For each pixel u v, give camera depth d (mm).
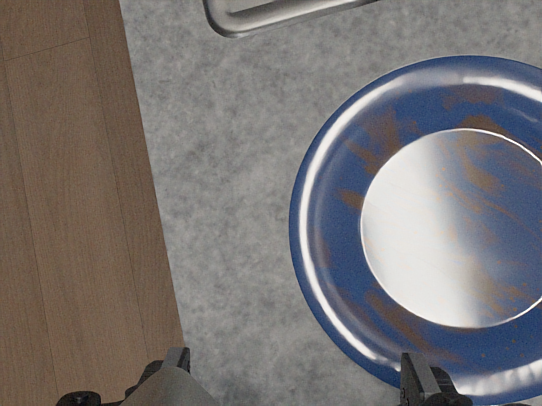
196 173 497
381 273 454
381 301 450
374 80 454
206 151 497
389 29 480
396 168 459
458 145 453
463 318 441
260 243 482
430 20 475
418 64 449
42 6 1557
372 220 459
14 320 1489
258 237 483
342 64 484
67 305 1469
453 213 449
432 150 456
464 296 442
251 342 476
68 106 1518
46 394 1457
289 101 489
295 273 450
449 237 448
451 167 452
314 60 489
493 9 468
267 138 489
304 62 490
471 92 447
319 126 483
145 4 519
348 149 459
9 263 1506
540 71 433
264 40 497
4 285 1503
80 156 1500
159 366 260
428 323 444
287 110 489
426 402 218
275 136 488
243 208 487
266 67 495
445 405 216
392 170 459
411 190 456
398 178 458
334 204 458
